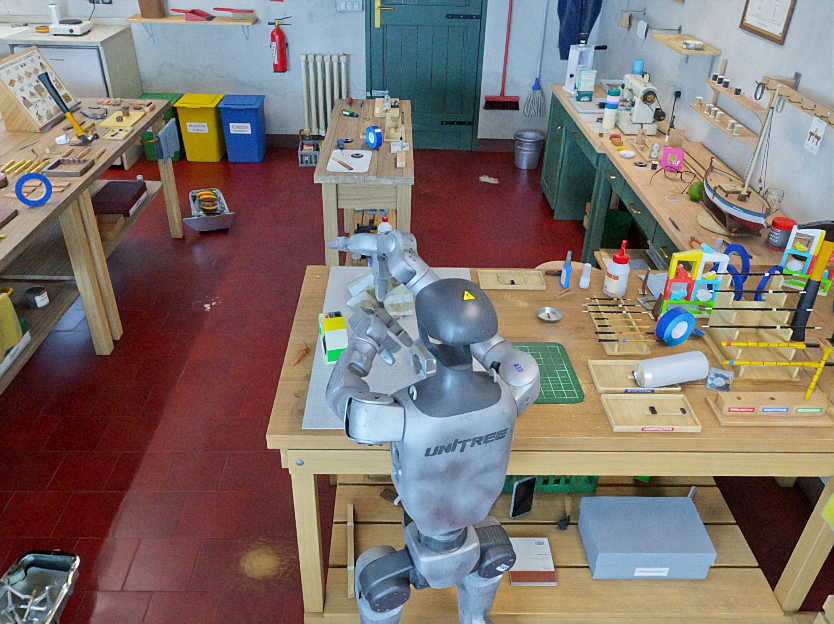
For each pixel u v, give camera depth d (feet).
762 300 6.217
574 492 6.963
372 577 4.331
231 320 10.976
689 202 8.862
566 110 13.409
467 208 15.046
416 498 3.801
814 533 5.467
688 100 11.531
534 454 4.797
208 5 16.252
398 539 6.404
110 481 7.995
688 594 5.987
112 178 15.961
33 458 8.275
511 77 17.286
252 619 6.555
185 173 16.357
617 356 5.548
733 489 8.159
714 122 9.701
